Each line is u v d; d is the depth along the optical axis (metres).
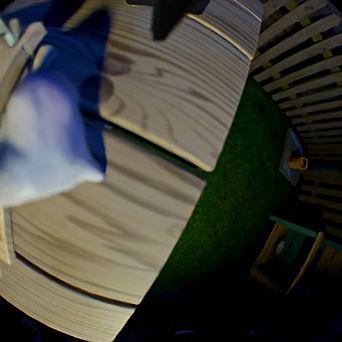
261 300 0.719
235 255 1.048
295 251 0.918
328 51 0.254
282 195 1.148
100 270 0.089
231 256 1.036
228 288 1.095
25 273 0.068
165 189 0.096
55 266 0.078
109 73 0.079
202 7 0.074
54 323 0.074
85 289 0.086
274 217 1.062
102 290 0.090
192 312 1.022
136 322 0.880
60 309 0.078
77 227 0.083
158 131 0.092
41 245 0.075
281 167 1.067
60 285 0.080
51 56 0.056
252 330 0.556
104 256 0.089
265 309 0.631
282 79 0.716
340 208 0.648
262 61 0.688
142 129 0.089
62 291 0.080
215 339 0.971
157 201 0.096
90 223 0.085
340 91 0.381
